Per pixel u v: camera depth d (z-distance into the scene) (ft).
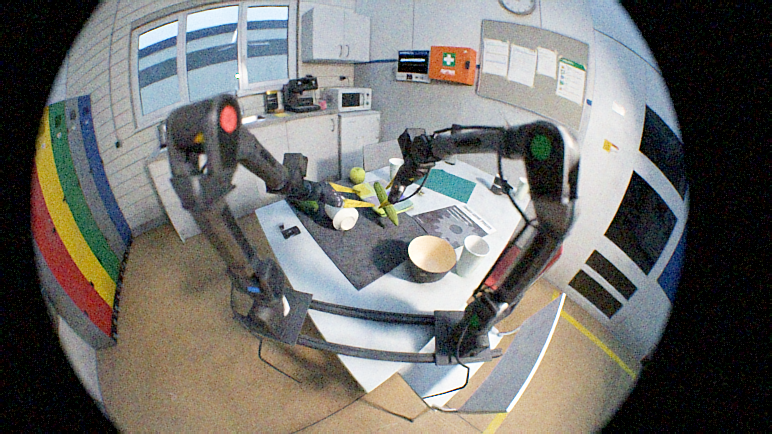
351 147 7.451
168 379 1.678
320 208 2.586
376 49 6.422
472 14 3.237
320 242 2.085
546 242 0.554
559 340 2.439
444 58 4.296
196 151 0.642
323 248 2.016
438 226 2.316
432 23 4.286
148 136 4.033
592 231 2.664
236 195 5.637
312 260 1.895
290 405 2.123
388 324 1.377
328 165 7.351
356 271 1.792
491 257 1.910
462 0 3.159
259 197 6.238
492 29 3.071
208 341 2.772
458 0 3.241
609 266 2.825
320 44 5.517
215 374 2.243
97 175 2.503
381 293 1.616
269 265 0.995
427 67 5.041
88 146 1.851
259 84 6.084
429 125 6.090
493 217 2.521
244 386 2.230
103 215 2.733
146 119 3.822
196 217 0.619
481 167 5.131
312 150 6.647
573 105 2.351
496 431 1.335
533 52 2.579
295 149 6.240
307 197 1.726
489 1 2.627
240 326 3.245
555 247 0.527
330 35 5.502
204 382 2.015
